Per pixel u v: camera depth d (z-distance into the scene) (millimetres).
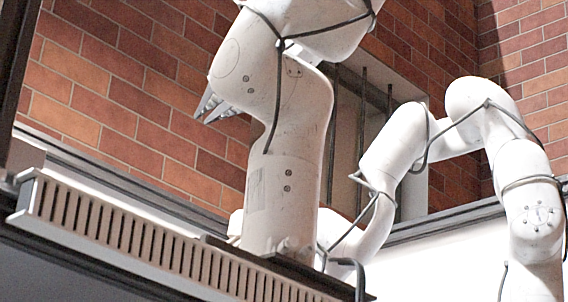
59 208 862
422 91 3740
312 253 1152
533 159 1658
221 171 2813
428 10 3918
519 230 1613
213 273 976
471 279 2375
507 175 1657
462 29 4085
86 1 2605
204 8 2943
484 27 4167
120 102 2602
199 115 1784
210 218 2588
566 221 1666
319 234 1852
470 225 2442
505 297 2285
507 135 1769
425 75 3767
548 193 1626
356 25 1279
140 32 2723
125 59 2655
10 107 888
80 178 2353
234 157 2868
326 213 1872
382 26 3636
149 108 2673
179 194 2670
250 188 1234
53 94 2444
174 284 960
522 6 4058
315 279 1146
